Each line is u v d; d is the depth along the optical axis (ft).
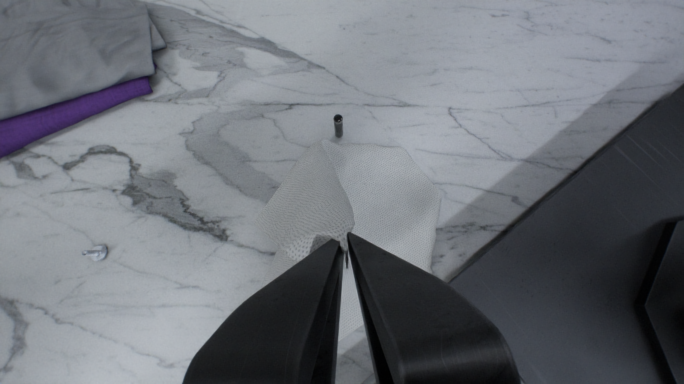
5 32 1.070
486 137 1.058
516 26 1.187
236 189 1.003
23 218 0.973
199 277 0.927
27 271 0.929
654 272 0.772
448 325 0.167
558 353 0.739
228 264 0.938
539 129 1.068
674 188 0.854
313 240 0.376
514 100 1.098
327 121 1.071
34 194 0.994
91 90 1.009
